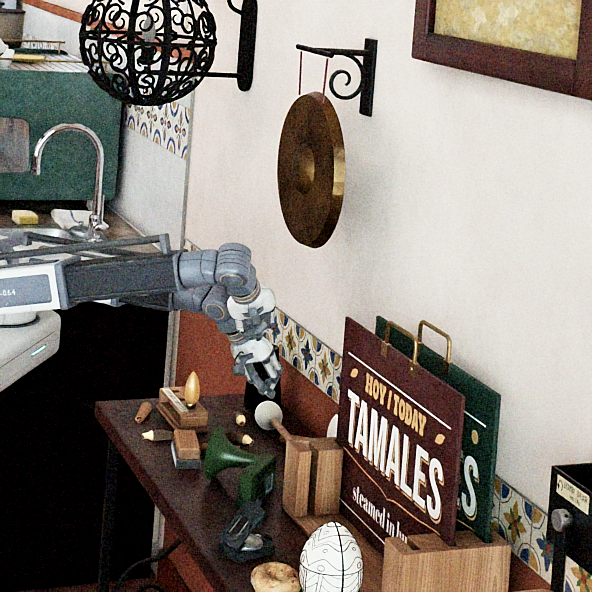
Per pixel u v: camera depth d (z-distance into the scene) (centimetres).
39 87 451.3
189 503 266.6
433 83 266.4
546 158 228.7
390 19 285.2
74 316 397.0
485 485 229.4
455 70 258.7
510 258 237.6
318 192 281.6
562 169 224.3
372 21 293.1
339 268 302.4
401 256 275.3
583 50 213.4
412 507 238.6
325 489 263.7
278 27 343.2
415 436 238.8
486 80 248.0
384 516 248.2
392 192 280.4
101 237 430.2
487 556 226.4
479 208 248.0
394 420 246.3
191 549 251.5
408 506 239.9
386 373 250.1
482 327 245.1
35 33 609.3
